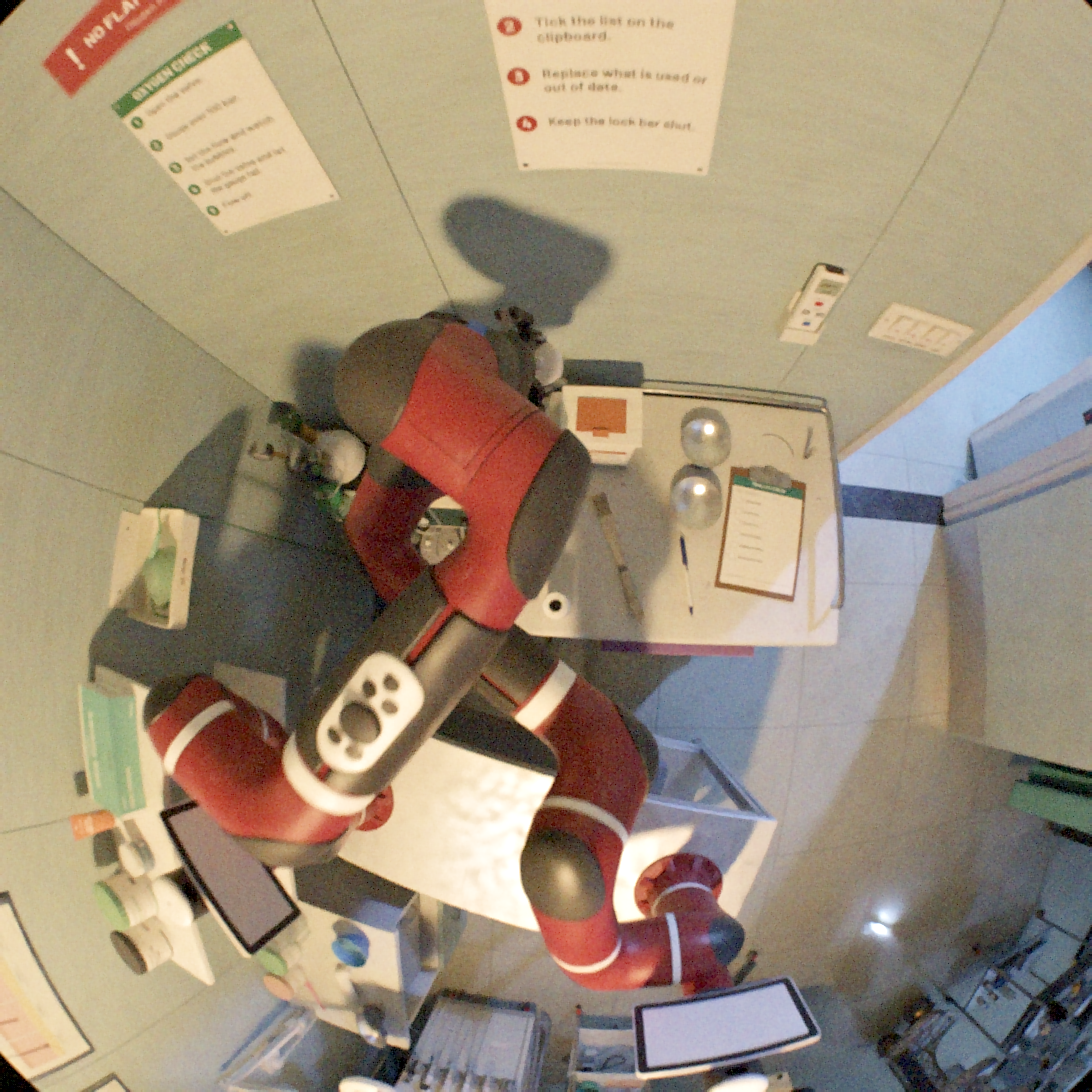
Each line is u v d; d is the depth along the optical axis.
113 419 0.549
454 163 0.396
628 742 0.474
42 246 0.283
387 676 0.273
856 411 0.864
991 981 0.845
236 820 0.289
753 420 0.858
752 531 0.816
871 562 1.685
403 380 0.260
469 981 1.482
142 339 0.578
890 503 1.718
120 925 0.317
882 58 0.169
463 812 0.903
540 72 0.275
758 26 0.188
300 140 0.326
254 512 1.003
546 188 0.435
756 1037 0.317
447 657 0.276
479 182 0.427
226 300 0.604
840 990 1.256
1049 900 1.050
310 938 0.814
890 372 0.688
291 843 0.293
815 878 1.448
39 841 0.284
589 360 0.828
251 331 0.710
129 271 0.459
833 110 0.254
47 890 0.249
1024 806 0.996
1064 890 1.026
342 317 0.698
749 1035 0.325
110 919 0.319
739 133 0.320
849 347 0.650
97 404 0.506
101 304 0.457
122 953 0.304
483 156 0.388
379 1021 0.744
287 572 1.156
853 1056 1.062
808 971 1.325
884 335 0.576
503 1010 1.335
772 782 1.568
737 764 1.600
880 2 0.108
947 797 1.427
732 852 0.830
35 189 0.194
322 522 1.326
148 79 0.158
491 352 0.351
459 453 0.268
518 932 1.529
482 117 0.333
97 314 0.455
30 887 0.214
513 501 0.268
